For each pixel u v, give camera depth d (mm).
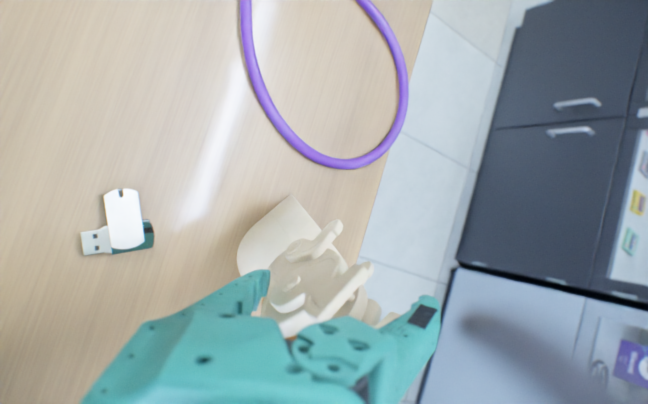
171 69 239
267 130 270
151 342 116
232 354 103
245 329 113
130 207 224
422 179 1406
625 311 968
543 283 1267
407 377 138
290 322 172
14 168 205
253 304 178
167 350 106
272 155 273
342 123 298
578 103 1188
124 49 226
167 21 237
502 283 1246
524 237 1234
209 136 252
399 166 1353
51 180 213
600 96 1176
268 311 185
